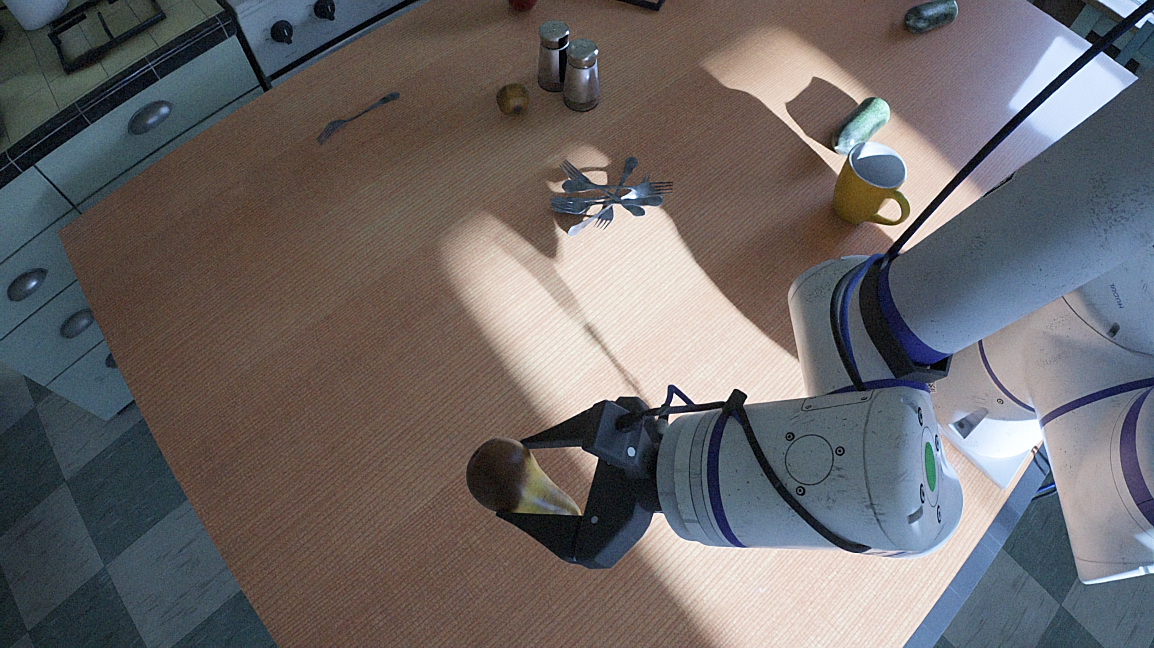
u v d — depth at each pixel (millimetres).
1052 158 325
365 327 831
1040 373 583
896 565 694
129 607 1395
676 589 685
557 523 498
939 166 977
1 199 951
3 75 995
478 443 761
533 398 788
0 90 975
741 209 926
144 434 1606
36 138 911
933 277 403
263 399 782
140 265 875
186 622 1388
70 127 947
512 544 707
